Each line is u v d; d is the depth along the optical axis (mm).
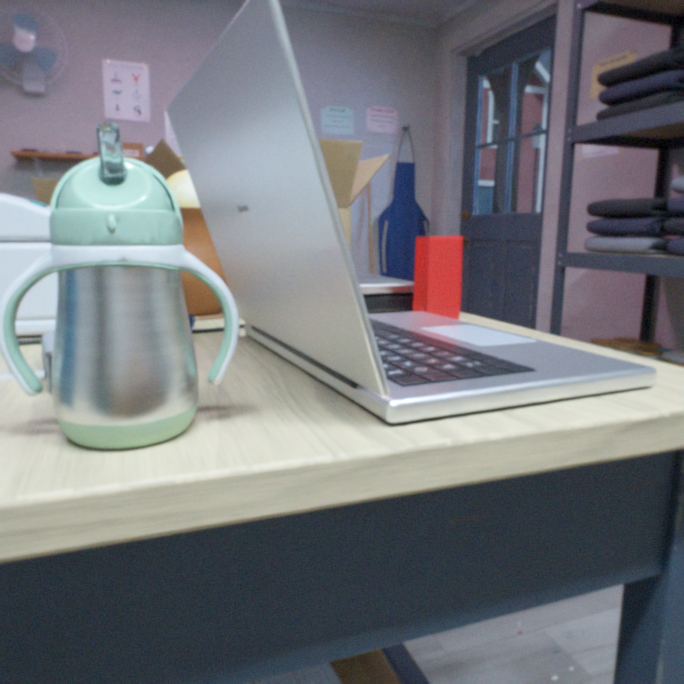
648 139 2006
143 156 3027
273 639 344
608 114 1780
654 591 465
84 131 2912
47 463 288
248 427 342
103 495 262
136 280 293
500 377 396
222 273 731
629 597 489
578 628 1509
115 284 289
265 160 361
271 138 337
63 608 297
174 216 306
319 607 351
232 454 301
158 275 301
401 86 3453
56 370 301
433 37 3470
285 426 345
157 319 301
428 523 369
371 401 359
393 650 1004
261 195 395
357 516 350
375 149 3464
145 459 294
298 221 350
